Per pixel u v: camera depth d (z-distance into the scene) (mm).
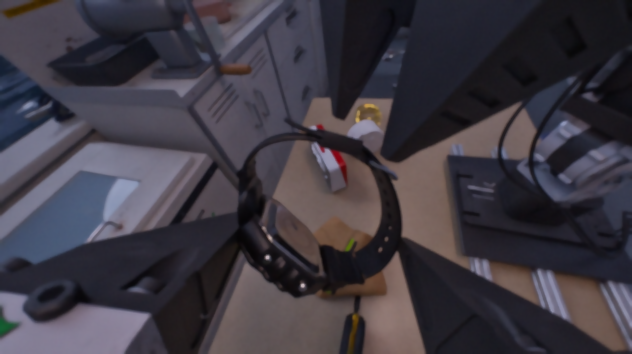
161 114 631
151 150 690
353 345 221
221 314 843
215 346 326
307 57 1431
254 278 380
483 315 54
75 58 693
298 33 1236
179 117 621
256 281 376
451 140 513
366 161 81
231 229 76
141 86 625
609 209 1089
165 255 54
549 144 261
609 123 206
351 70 82
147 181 604
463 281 70
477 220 353
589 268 301
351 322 239
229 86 745
